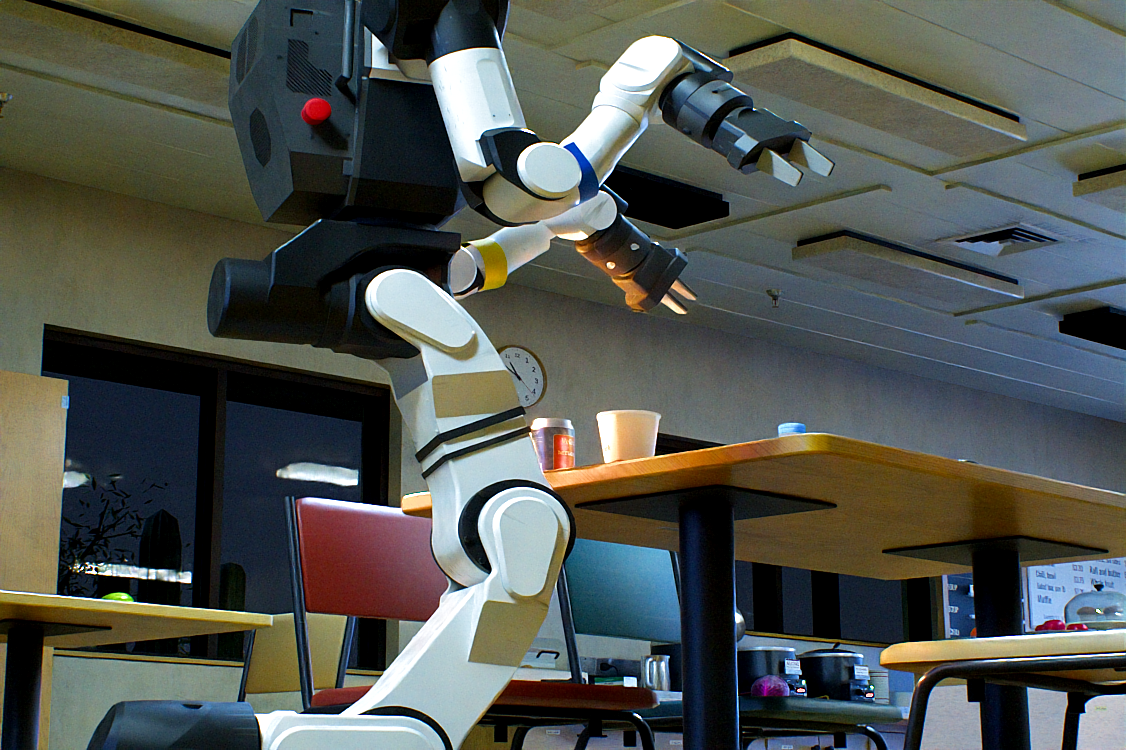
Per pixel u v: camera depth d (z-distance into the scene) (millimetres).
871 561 3871
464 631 2672
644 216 8670
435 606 3821
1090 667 2567
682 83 2718
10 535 7370
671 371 10673
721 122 2684
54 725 8007
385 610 3745
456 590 2819
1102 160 8277
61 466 7556
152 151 8136
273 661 5541
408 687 2632
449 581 2822
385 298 2709
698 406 10758
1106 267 9806
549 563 2679
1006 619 3659
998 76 7372
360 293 2733
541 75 7350
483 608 2652
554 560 2691
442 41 2637
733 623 3158
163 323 8682
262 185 2834
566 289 10162
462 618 2675
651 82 2702
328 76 2747
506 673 2675
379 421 9462
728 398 10923
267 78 2727
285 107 2718
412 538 3849
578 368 10236
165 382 11209
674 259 3341
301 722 2541
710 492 3082
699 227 9153
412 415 2804
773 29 6943
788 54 6924
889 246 9389
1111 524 3436
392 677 2663
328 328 2725
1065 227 9103
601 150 2671
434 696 2639
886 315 10675
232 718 2550
